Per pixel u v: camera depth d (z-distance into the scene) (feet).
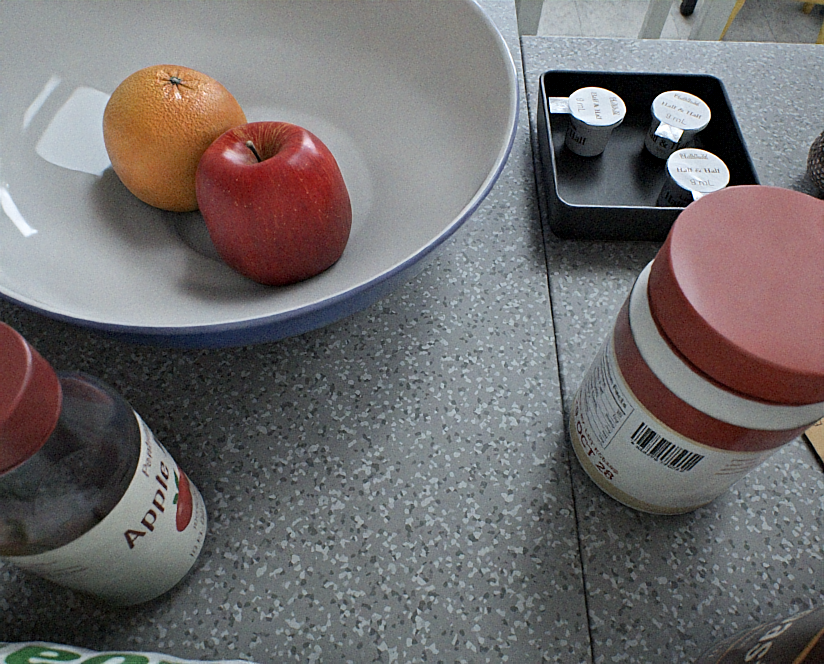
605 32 6.620
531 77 1.534
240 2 1.337
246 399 1.078
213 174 0.982
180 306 1.031
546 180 1.297
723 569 0.952
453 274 1.224
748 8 6.903
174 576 0.871
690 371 0.709
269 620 0.902
